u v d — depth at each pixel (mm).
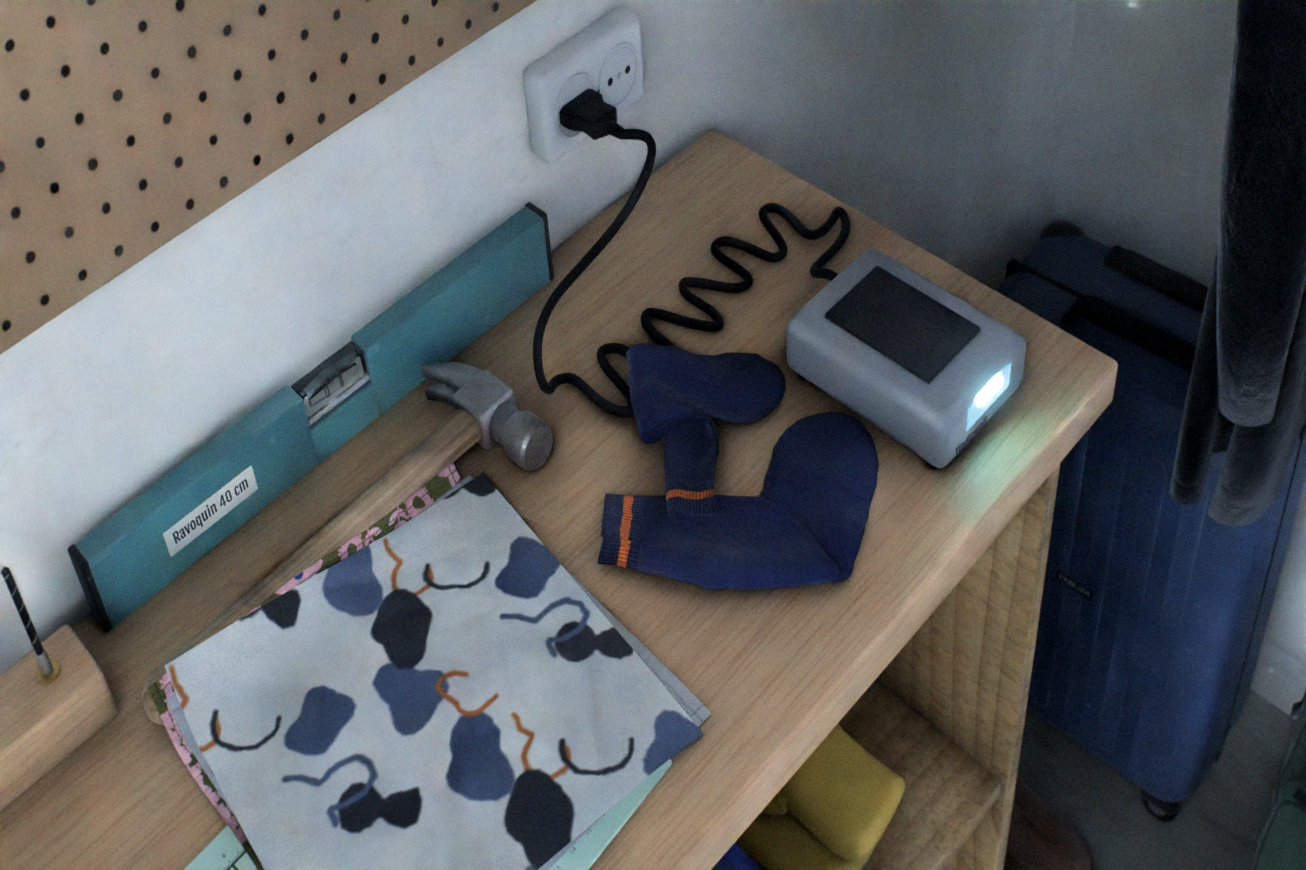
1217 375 1127
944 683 1251
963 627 1197
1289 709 1856
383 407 1008
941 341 944
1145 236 1728
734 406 977
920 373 926
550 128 1050
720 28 1197
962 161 1595
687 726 811
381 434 997
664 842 766
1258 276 1017
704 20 1178
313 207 949
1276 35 930
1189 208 1662
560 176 1117
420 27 932
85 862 786
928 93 1487
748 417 970
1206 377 1130
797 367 987
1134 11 1607
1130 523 1560
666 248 1108
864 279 993
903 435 931
